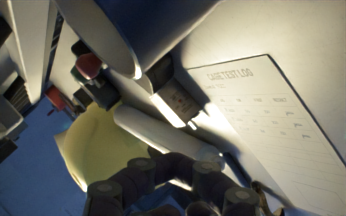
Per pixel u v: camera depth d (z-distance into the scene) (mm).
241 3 273
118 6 181
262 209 526
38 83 965
